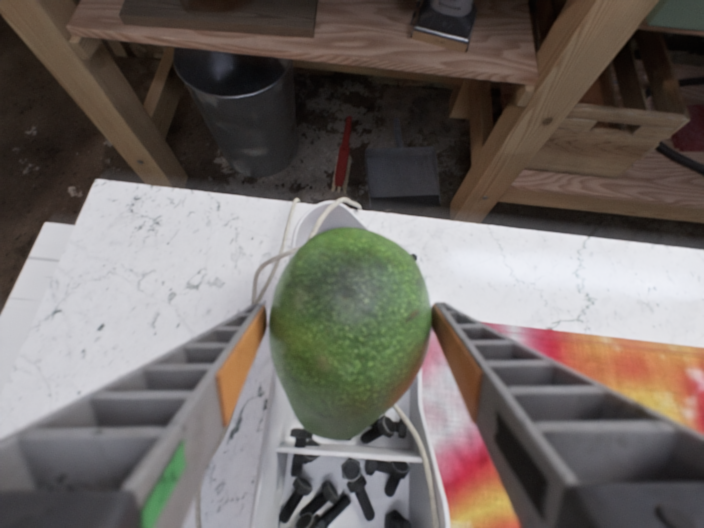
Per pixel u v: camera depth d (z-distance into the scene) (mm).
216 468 261
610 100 955
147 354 288
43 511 51
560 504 56
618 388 294
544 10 930
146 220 330
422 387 287
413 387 273
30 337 288
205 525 248
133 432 67
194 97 933
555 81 652
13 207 1137
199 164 1227
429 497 203
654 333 313
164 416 79
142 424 80
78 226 325
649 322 317
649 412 71
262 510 195
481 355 102
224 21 658
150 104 1022
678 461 67
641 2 520
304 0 689
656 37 881
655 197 964
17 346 288
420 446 225
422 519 221
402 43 686
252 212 338
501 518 257
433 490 204
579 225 1209
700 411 290
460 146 1307
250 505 254
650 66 891
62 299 300
